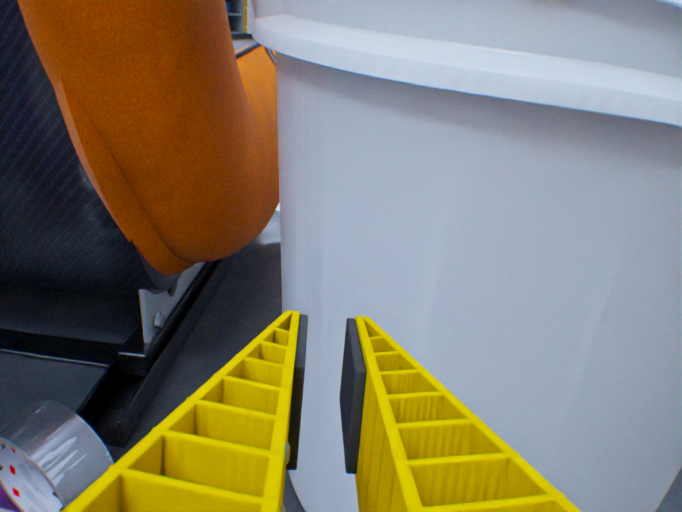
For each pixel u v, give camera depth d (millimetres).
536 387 224
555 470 243
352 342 116
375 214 225
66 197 342
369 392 96
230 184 408
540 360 218
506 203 194
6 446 331
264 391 86
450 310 221
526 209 193
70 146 315
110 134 306
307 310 286
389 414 80
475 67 172
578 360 215
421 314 229
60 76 276
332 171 236
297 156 259
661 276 196
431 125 196
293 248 287
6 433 302
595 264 196
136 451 64
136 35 270
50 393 440
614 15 159
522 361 220
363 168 221
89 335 511
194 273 541
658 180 179
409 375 98
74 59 265
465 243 207
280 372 95
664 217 185
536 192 189
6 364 466
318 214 253
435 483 68
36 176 331
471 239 205
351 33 203
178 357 490
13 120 304
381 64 187
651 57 162
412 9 184
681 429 248
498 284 209
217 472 68
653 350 213
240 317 550
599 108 162
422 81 180
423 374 97
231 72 378
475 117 187
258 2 269
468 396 235
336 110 223
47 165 325
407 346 239
